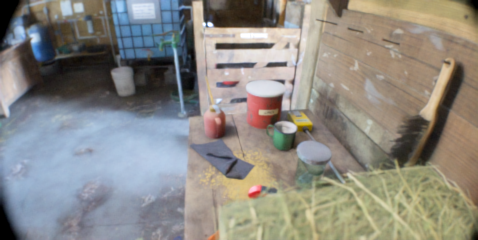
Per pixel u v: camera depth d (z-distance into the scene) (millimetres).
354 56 736
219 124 817
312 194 290
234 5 4479
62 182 1745
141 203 1632
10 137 2229
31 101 3030
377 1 626
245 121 1001
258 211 263
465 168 397
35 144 2157
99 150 2139
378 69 634
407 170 329
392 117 597
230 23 4654
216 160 753
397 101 575
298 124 923
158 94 3304
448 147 437
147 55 3241
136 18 3034
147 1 2951
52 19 3846
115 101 3074
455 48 400
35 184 1690
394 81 579
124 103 3026
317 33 989
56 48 3939
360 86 721
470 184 384
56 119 2611
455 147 420
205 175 707
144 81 3569
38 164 1902
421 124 444
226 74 2407
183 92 3340
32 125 2471
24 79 3012
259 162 768
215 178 697
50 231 1347
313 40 1031
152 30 3176
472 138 380
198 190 653
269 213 260
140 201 1648
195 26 2093
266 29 2238
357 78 732
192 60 4860
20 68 2905
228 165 719
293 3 3146
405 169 326
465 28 383
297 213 260
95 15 4016
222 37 2194
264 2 4435
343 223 249
